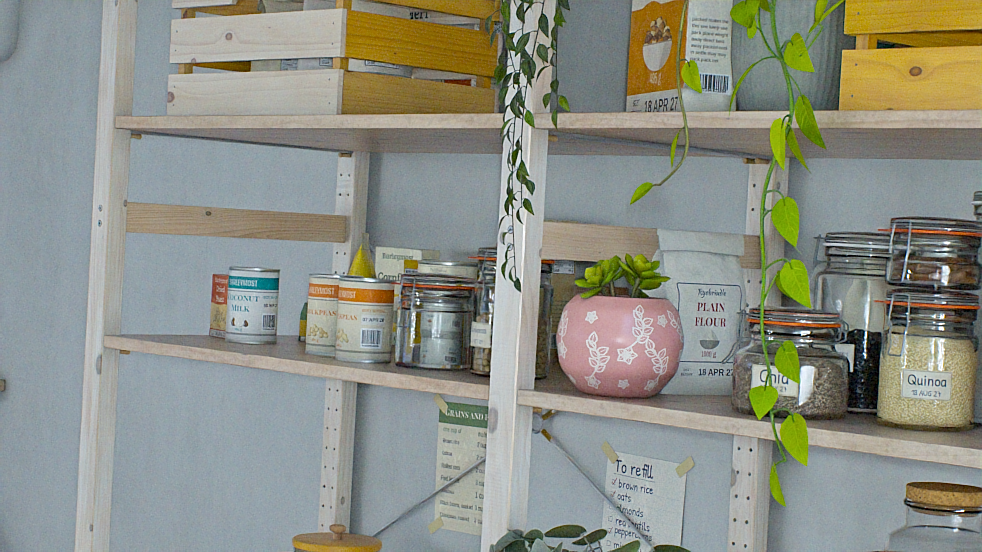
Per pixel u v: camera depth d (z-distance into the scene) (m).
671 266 2.339
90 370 2.901
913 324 2.016
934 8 1.926
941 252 2.012
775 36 1.989
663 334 2.220
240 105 2.729
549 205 2.962
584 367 2.223
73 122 3.881
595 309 2.219
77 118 3.872
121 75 2.882
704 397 2.315
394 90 2.653
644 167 2.831
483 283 2.425
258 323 2.865
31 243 3.978
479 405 3.055
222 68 2.908
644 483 2.812
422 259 3.021
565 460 2.924
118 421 3.745
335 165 3.315
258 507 3.437
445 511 3.101
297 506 3.362
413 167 3.178
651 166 2.821
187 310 3.599
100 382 2.885
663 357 2.222
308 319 2.714
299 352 2.730
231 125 2.680
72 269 3.870
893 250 2.031
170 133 2.939
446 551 3.099
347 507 3.235
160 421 3.649
